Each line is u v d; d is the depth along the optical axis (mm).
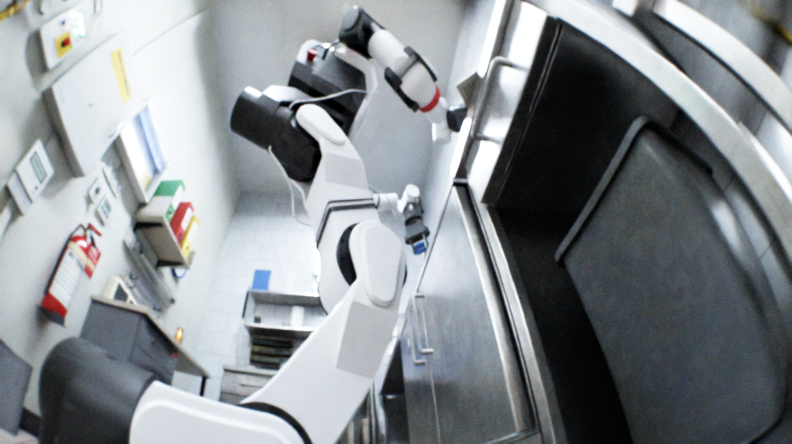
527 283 579
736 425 90
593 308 383
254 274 2636
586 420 391
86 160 755
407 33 2308
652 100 437
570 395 424
